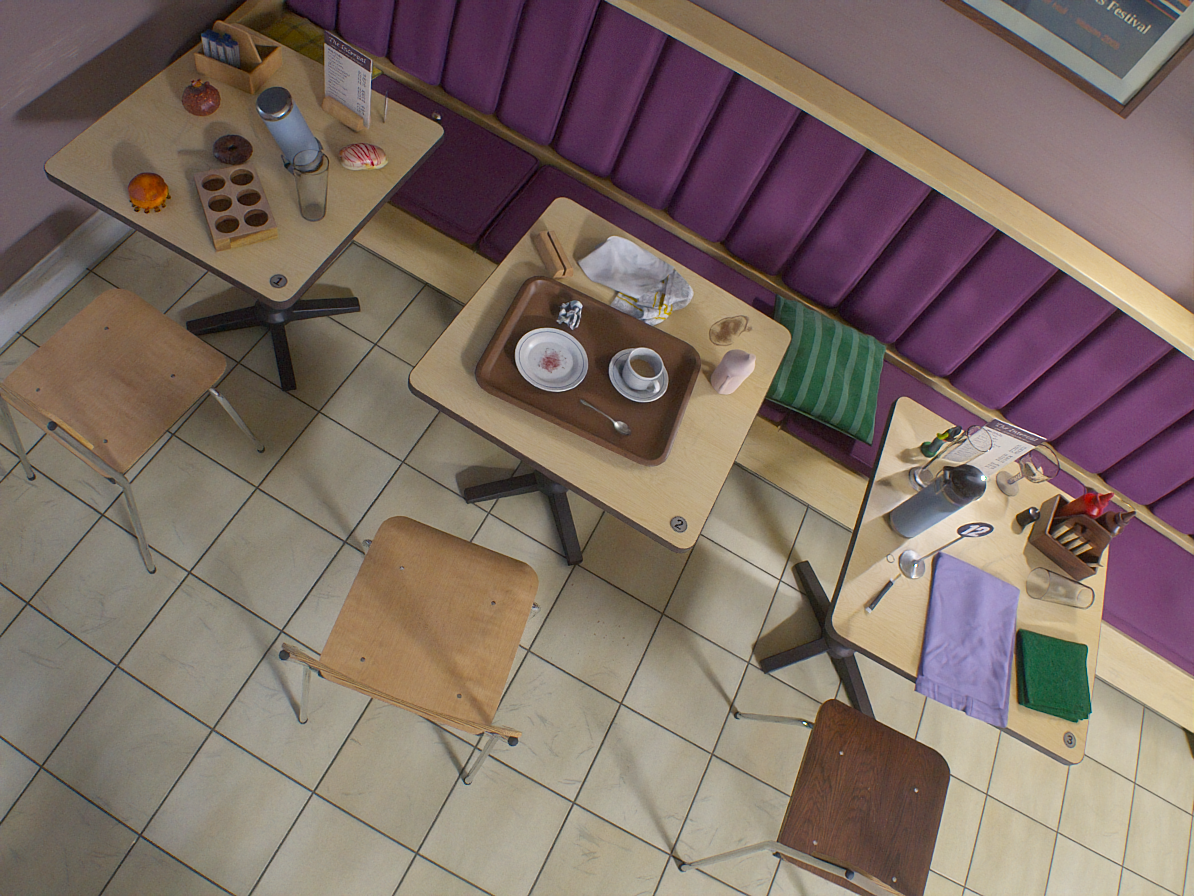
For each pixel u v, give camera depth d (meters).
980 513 1.877
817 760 1.789
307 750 1.926
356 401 2.405
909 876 1.711
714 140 2.185
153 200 1.645
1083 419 2.304
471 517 2.330
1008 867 2.234
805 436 2.254
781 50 2.045
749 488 2.624
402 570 1.753
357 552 2.194
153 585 2.005
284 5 2.456
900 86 1.971
